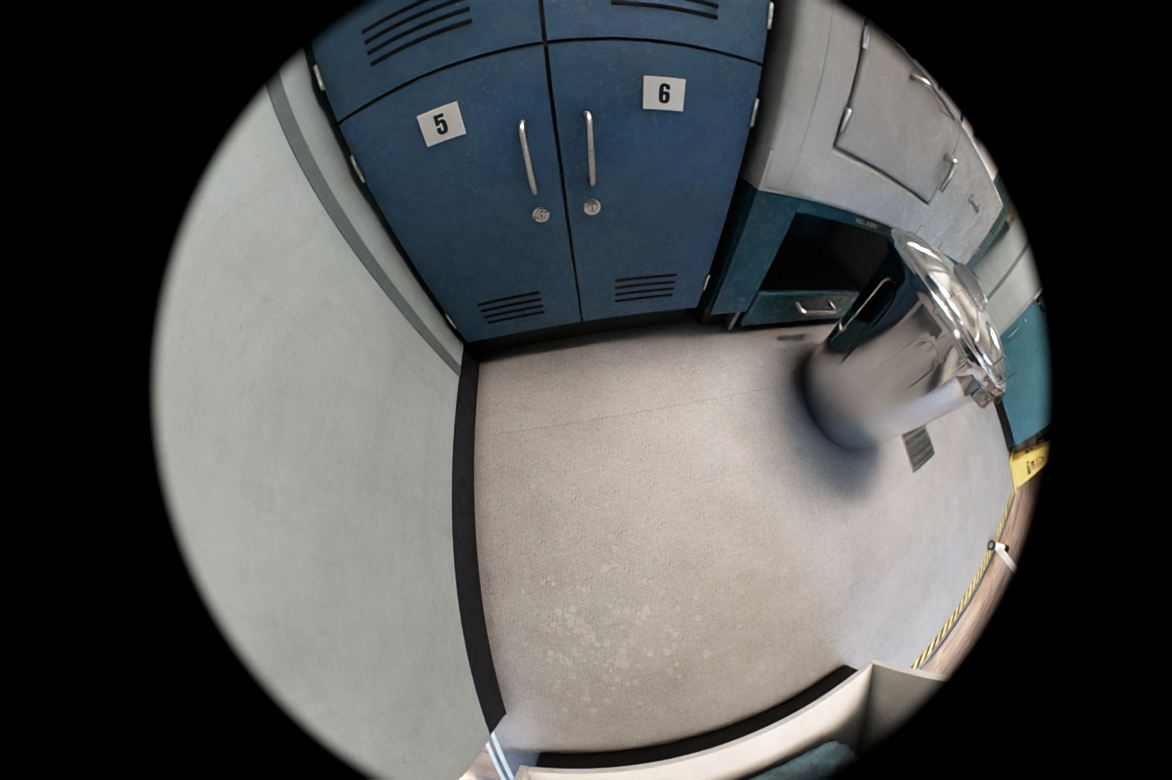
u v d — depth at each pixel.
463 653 0.300
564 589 0.454
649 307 0.617
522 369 0.703
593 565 0.477
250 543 0.071
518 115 0.229
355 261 0.258
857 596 0.357
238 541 0.059
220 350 0.072
